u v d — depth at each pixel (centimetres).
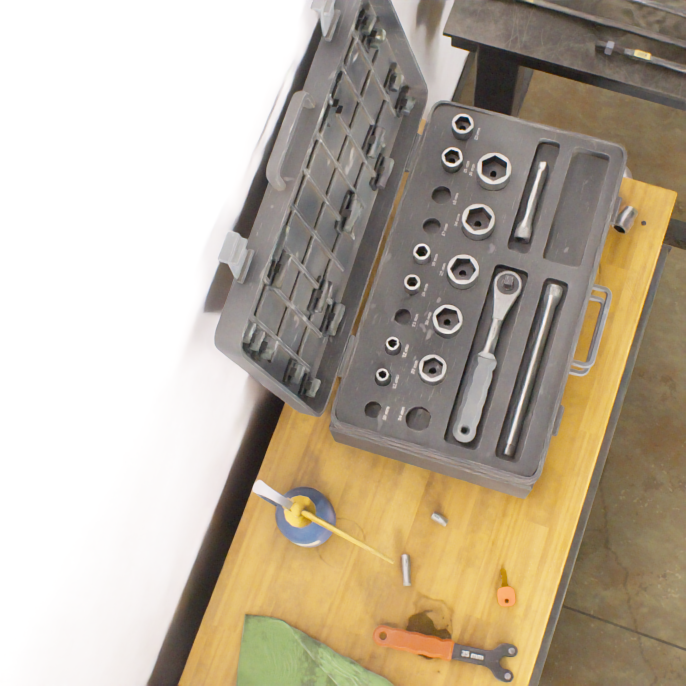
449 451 141.8
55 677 111.8
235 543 155.0
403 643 147.8
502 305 146.3
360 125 142.8
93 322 91.3
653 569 243.3
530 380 143.7
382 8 136.8
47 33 68.8
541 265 147.8
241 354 117.8
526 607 149.8
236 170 116.3
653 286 172.5
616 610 241.5
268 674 149.7
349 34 126.1
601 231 148.6
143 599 135.8
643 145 271.5
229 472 160.1
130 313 99.1
